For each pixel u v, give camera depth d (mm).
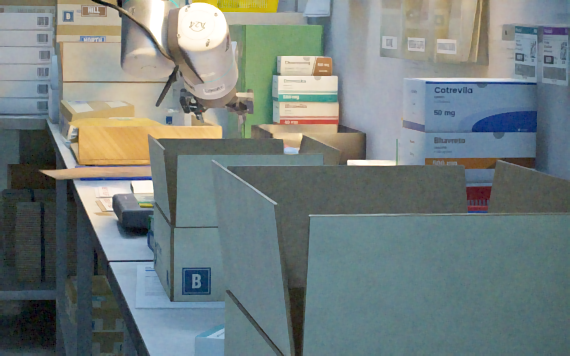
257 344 1106
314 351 972
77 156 3542
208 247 1807
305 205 1291
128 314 1767
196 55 2828
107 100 4556
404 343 980
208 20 2832
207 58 2842
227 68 2914
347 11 3855
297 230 1285
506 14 2642
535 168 2501
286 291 970
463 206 1311
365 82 3667
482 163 2427
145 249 2228
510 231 969
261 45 3982
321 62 3884
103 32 4830
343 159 3553
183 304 1793
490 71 2730
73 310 4510
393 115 3406
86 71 4535
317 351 972
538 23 2485
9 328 5620
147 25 2857
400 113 3346
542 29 2233
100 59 4536
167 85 2865
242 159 1791
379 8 3529
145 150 3467
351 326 971
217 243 1809
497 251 971
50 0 5948
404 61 3312
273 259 994
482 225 965
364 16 3675
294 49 3996
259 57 3983
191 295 1809
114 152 3457
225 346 1265
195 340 1465
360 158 3559
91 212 2644
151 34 2840
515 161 2437
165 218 1881
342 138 3549
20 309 5987
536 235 972
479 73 2793
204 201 1797
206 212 1801
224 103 3035
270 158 1795
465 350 987
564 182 1136
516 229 969
